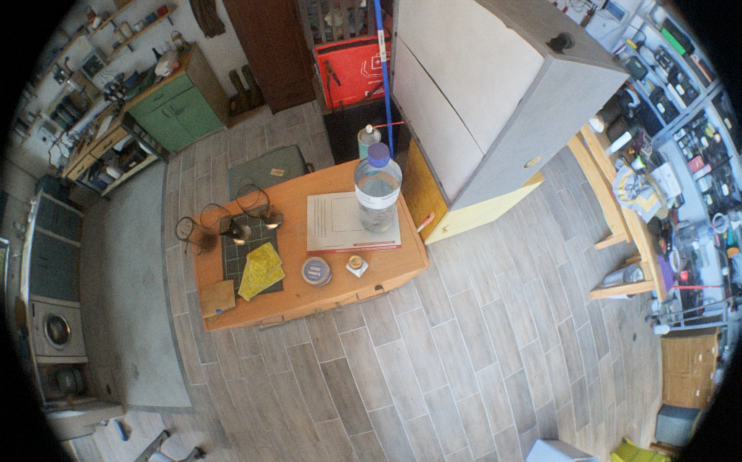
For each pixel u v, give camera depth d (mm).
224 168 1951
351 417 1391
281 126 2072
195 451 1127
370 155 439
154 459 1070
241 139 2043
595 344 1471
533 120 487
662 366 1268
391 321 1595
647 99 1128
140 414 1232
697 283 986
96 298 1549
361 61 1018
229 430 1307
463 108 686
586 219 1810
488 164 672
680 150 956
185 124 1737
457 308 1615
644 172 1099
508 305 1611
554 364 1454
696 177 845
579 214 1824
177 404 1330
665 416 885
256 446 1280
